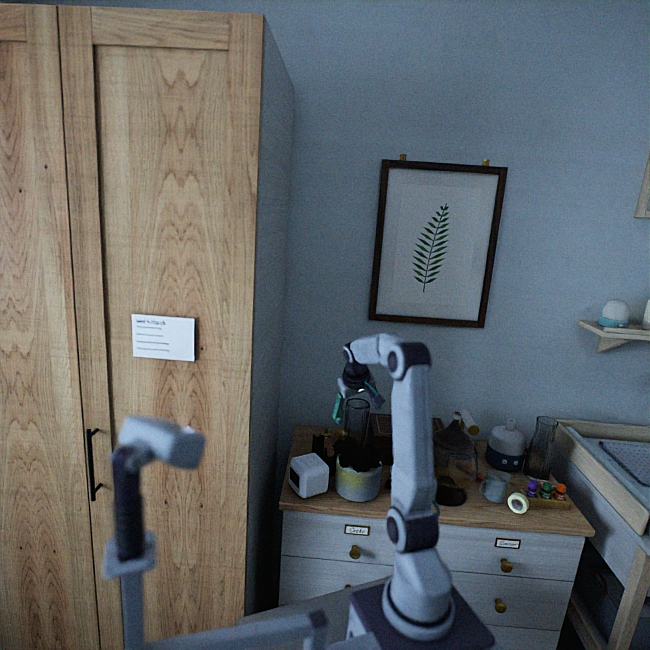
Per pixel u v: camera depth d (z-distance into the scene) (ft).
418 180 4.876
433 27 4.537
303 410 5.652
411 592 2.347
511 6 4.452
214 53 2.944
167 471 3.738
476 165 4.780
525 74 4.596
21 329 3.499
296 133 4.860
